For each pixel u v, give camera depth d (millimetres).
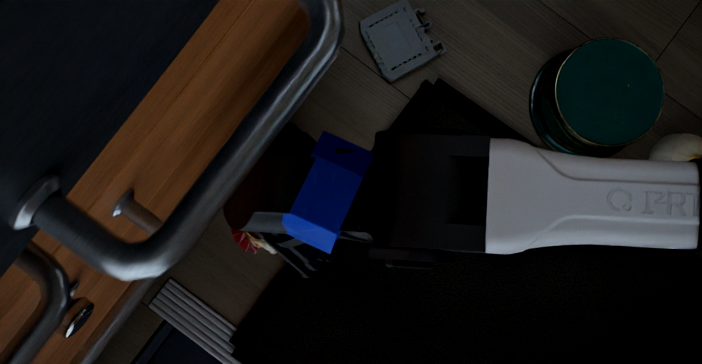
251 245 790
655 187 495
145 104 401
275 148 558
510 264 859
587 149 841
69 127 229
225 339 845
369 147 867
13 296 423
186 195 240
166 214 656
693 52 889
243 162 241
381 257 554
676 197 493
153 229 485
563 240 506
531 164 509
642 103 813
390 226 529
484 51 880
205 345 843
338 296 848
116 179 447
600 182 501
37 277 319
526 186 508
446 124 867
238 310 849
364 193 559
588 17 887
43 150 223
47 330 319
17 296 429
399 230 523
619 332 858
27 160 218
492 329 853
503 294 856
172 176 576
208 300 849
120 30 214
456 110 869
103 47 212
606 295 860
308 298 847
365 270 852
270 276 853
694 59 889
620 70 815
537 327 855
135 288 482
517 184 509
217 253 852
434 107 868
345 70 872
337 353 844
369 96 871
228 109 594
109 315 482
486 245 512
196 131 547
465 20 881
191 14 258
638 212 495
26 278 421
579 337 856
